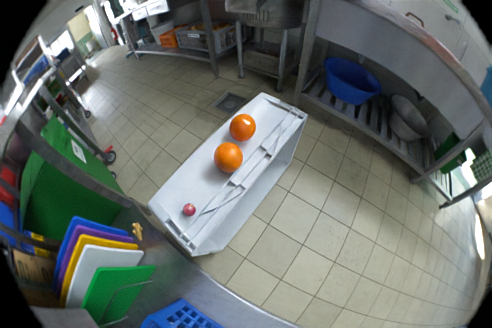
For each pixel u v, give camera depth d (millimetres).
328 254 687
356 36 482
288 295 604
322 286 613
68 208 350
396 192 813
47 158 183
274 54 1217
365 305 526
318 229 747
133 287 373
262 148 502
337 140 988
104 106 1271
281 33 1180
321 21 518
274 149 505
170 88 1272
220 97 1173
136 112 1155
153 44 1536
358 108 1144
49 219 248
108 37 2641
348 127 1043
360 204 794
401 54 395
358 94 798
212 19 1216
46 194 233
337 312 535
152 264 492
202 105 1138
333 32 535
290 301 589
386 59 470
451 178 661
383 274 596
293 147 754
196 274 489
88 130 842
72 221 261
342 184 852
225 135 516
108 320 246
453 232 592
